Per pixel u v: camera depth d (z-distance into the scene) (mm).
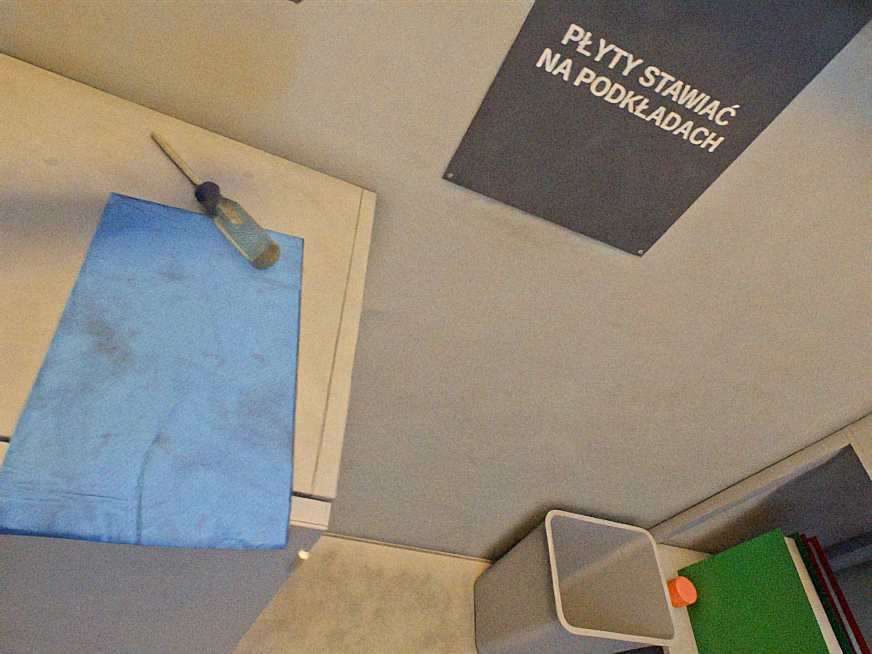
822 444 1049
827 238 691
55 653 679
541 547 1229
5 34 516
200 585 471
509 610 1291
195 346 416
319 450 408
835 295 766
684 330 824
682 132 583
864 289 757
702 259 719
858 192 640
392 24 507
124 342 394
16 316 375
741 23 502
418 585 1442
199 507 348
